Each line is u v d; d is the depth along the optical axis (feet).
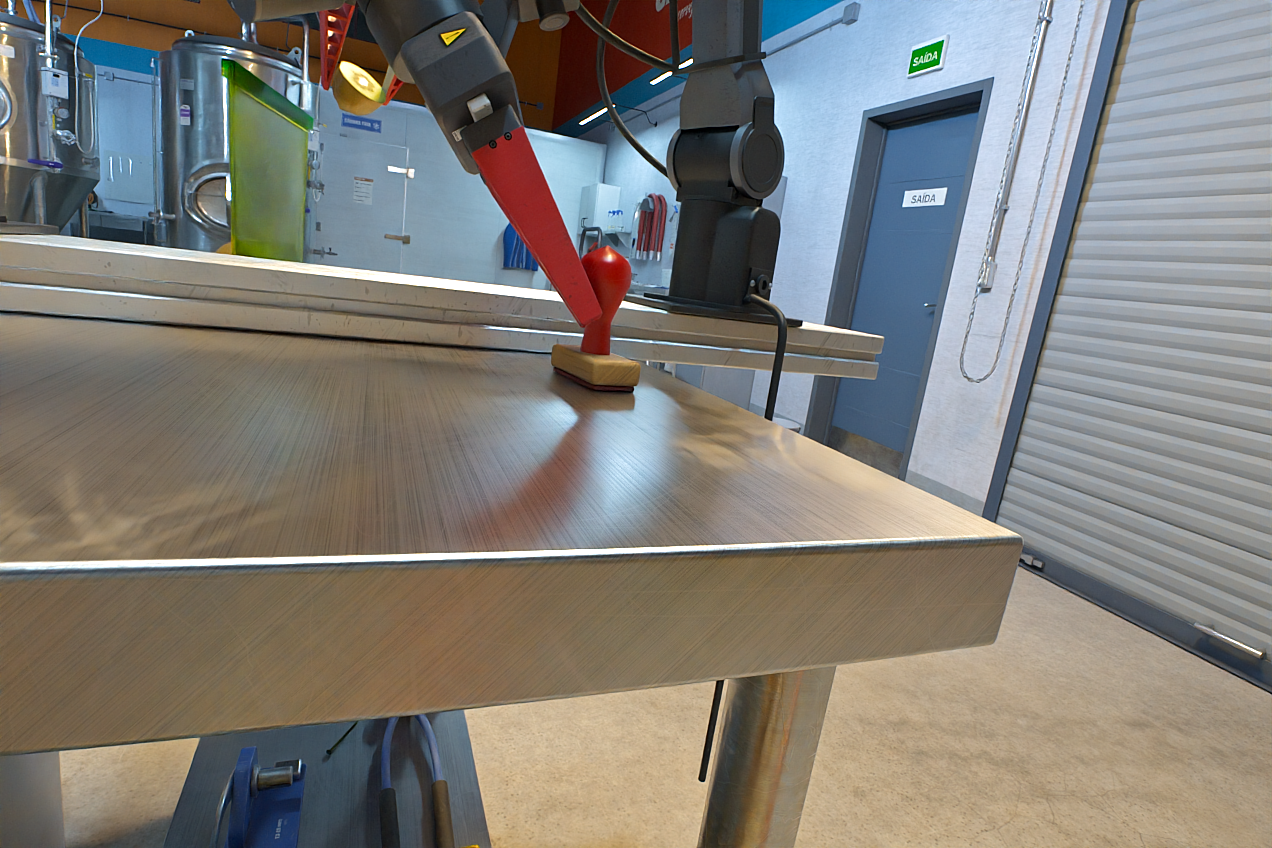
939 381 11.102
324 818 2.908
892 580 0.629
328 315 1.383
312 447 0.661
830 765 4.670
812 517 0.657
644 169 23.809
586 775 4.277
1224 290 7.155
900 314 12.697
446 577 0.467
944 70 11.193
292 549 0.443
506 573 0.483
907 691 5.725
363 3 1.113
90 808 3.501
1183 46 7.640
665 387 1.337
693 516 0.615
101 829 3.389
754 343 1.843
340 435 0.715
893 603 0.638
